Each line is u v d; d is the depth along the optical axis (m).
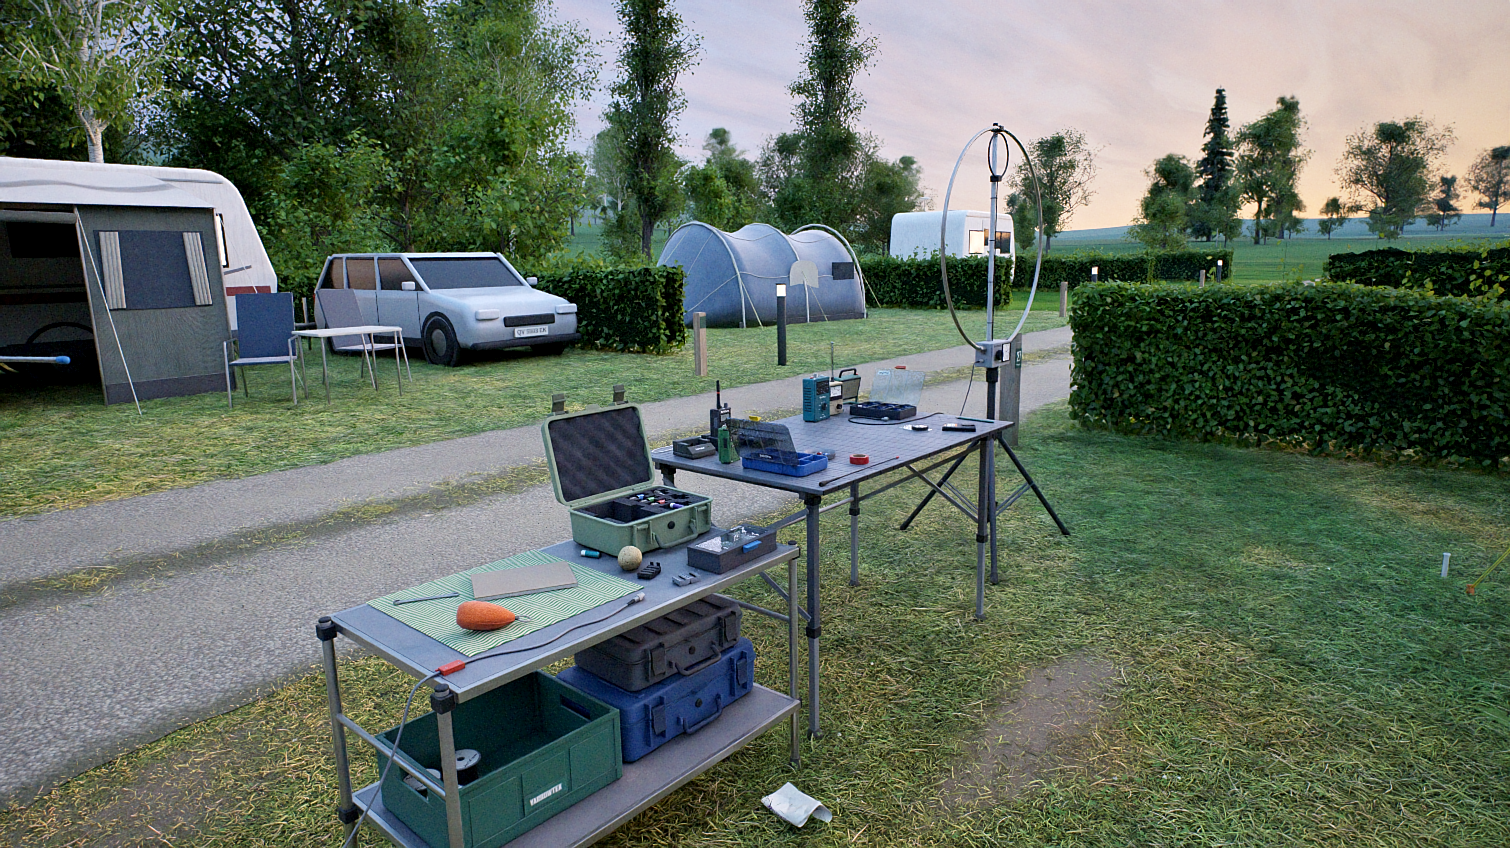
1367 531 3.920
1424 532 3.906
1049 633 2.938
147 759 2.302
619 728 1.813
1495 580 3.323
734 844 1.921
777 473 2.296
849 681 2.644
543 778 1.678
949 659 2.781
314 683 2.705
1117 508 4.353
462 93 28.797
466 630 1.633
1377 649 2.792
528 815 1.661
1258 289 5.253
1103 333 5.800
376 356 12.288
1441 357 4.738
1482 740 2.259
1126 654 2.792
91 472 5.588
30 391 9.440
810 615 2.275
